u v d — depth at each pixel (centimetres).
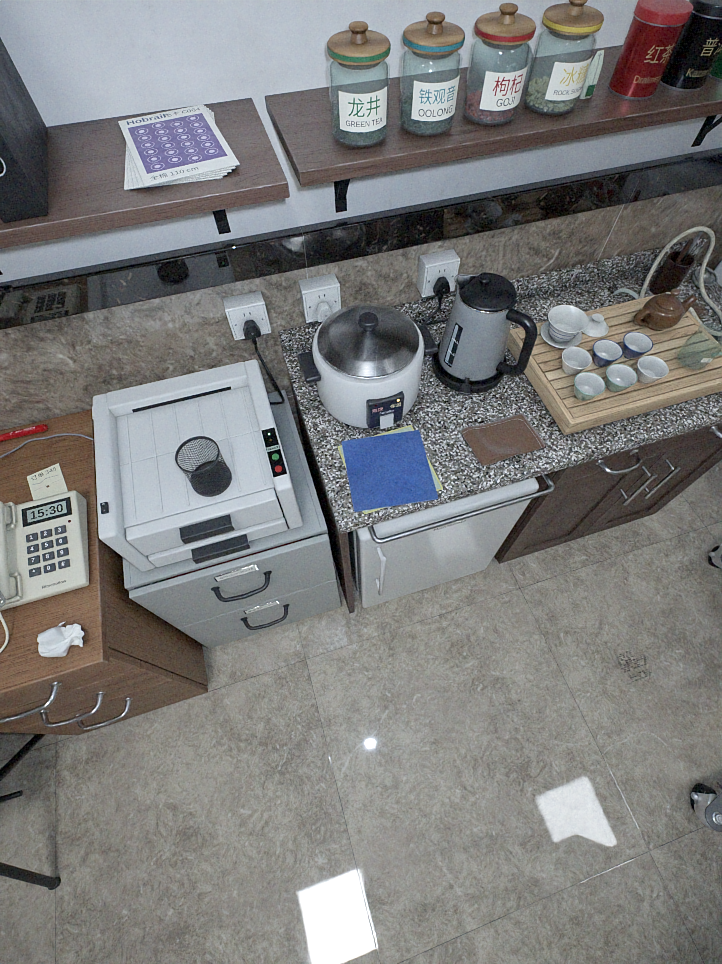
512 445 103.3
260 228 94.0
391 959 121.7
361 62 59.2
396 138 69.3
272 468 93.9
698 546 178.0
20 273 87.2
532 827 135.4
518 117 72.5
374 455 102.3
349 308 99.5
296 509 100.8
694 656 158.5
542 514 134.5
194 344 110.0
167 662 120.9
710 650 159.5
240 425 103.5
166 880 129.4
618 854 132.4
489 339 99.7
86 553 95.0
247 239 93.4
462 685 153.9
